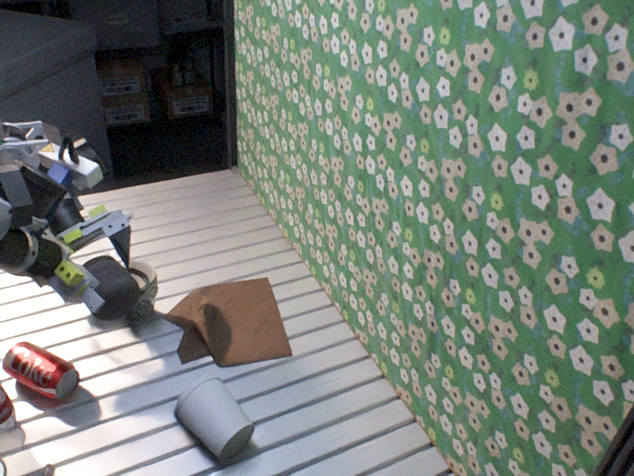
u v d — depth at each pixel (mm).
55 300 1128
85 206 1396
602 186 528
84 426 906
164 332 1076
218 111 3852
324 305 1160
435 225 782
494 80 624
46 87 2267
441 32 686
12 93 2083
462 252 740
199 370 1007
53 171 765
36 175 700
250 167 1468
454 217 740
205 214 1397
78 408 930
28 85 2152
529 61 575
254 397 977
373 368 1033
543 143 580
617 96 495
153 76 3493
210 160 3306
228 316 1117
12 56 2069
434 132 740
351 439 912
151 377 989
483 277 712
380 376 1024
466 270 740
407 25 744
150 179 3101
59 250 798
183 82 3333
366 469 871
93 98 2570
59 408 929
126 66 3103
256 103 1326
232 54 1390
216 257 1265
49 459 855
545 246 607
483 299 721
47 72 2233
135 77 3130
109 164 2798
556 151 568
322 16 948
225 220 1381
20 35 2253
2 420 810
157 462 862
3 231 683
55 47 2225
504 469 756
